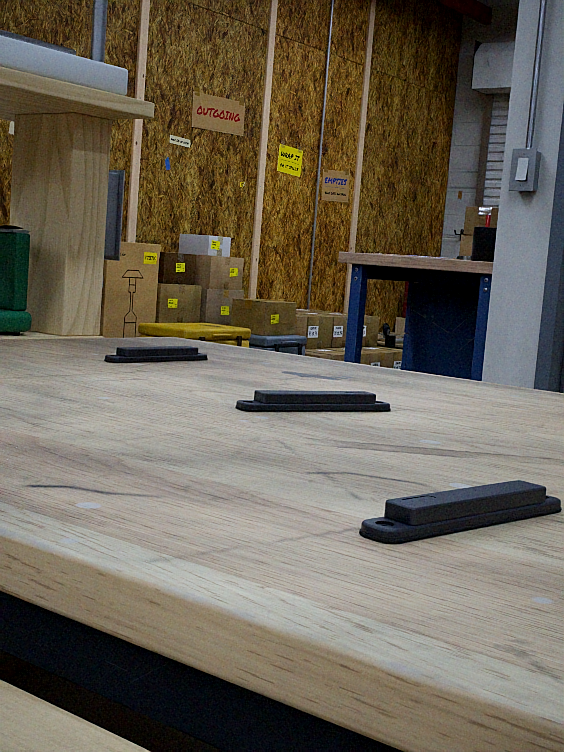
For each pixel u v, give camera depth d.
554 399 0.975
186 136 6.580
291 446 0.622
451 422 0.773
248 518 0.443
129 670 0.408
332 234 8.000
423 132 8.882
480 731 0.277
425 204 9.066
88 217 1.243
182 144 6.560
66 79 1.134
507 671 0.294
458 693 0.281
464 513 0.450
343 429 0.702
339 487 0.518
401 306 8.964
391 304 8.828
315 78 7.573
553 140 2.784
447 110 9.159
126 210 6.251
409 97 8.631
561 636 0.326
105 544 0.388
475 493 0.465
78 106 1.155
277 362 1.122
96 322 1.275
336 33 7.707
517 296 2.865
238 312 5.992
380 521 0.432
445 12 8.914
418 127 8.806
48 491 0.464
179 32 6.413
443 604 0.349
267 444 0.623
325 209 7.884
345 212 8.102
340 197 8.013
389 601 0.347
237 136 6.970
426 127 8.911
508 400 0.939
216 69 6.721
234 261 6.385
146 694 0.402
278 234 7.463
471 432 0.732
